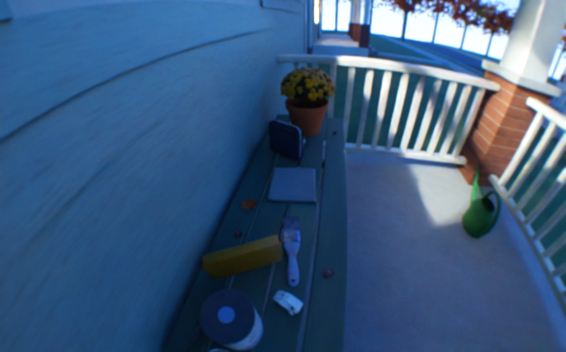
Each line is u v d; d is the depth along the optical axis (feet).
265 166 2.937
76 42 0.626
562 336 1.552
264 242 1.648
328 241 1.998
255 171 2.858
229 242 2.009
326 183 2.640
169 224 1.476
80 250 0.757
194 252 1.873
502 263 2.827
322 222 2.180
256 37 2.857
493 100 3.567
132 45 0.938
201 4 1.478
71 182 0.714
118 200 1.010
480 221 3.148
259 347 1.278
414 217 3.900
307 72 2.934
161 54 1.171
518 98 2.959
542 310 1.978
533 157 2.852
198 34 1.517
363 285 2.949
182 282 1.663
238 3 2.145
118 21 0.810
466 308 2.396
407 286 2.849
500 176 4.132
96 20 0.689
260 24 2.883
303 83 2.916
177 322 1.384
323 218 2.220
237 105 2.580
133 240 1.133
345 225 2.136
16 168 0.473
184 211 1.706
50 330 0.523
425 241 3.447
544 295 2.146
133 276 1.099
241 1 2.207
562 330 1.615
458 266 2.967
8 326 0.365
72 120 0.701
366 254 3.367
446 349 2.021
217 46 1.882
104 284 0.887
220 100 2.109
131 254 1.106
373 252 3.386
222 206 2.432
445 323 2.302
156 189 1.351
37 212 0.553
